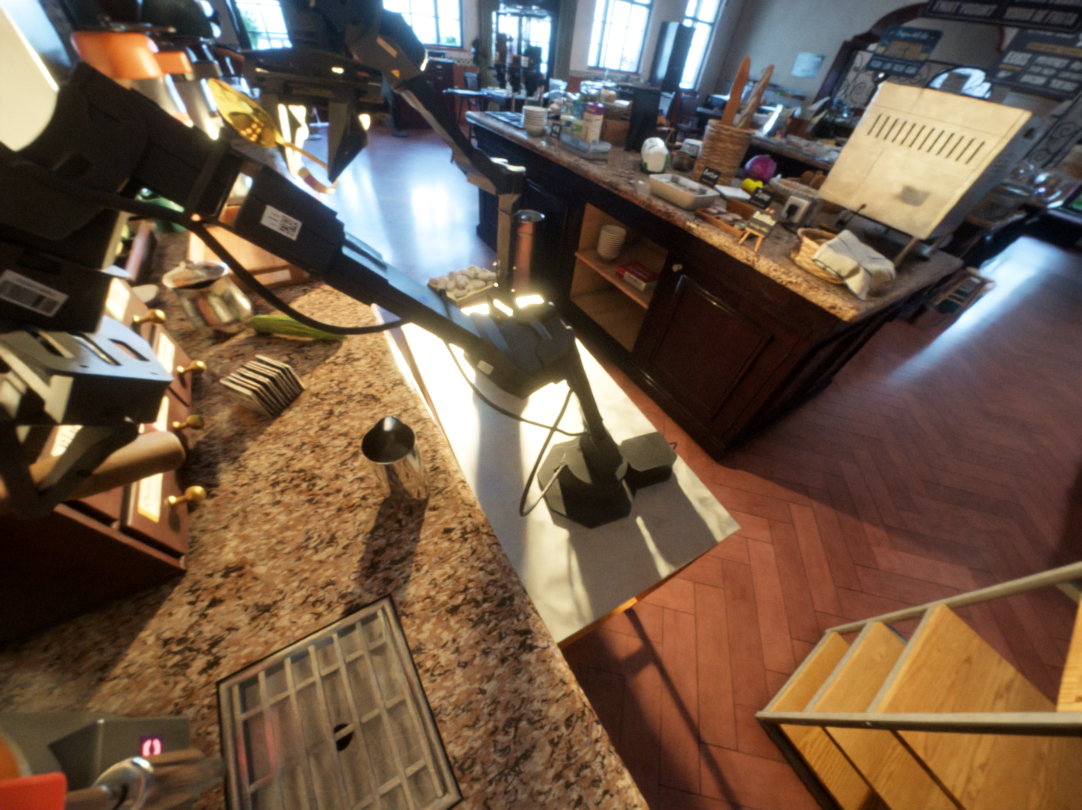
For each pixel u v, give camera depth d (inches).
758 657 46.02
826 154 121.84
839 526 61.10
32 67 25.21
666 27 281.30
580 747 12.18
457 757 11.64
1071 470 78.38
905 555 58.48
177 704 11.53
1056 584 26.92
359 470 18.61
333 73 13.55
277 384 20.09
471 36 228.56
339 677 13.45
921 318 116.76
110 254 6.42
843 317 40.27
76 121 5.07
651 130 78.20
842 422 79.98
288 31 186.33
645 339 73.68
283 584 14.56
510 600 15.26
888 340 109.75
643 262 83.45
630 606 44.16
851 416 81.82
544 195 84.54
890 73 238.50
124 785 5.00
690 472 30.05
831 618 50.29
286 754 11.75
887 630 40.39
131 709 11.24
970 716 21.68
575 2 241.08
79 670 11.69
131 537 12.04
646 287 73.18
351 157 14.69
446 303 11.80
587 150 70.12
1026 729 18.85
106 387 5.49
